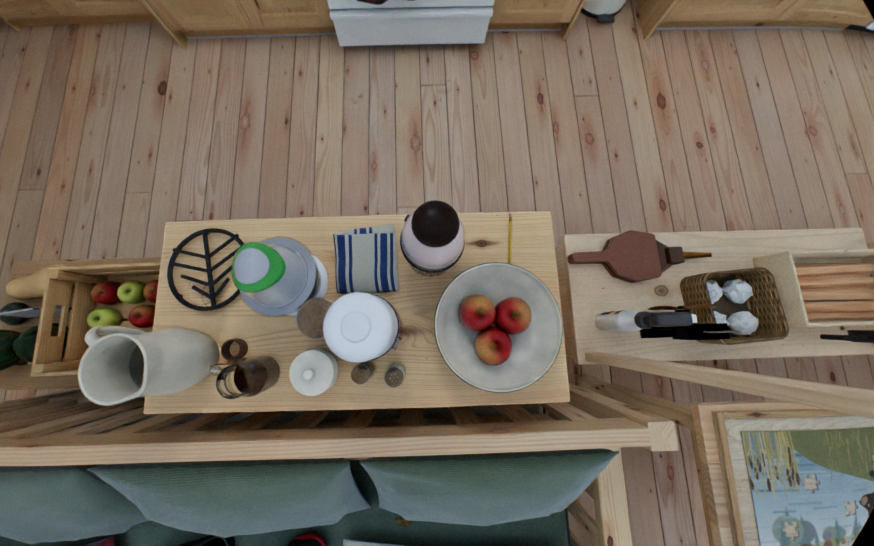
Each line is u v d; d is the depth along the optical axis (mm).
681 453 1442
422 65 1801
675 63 1815
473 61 1808
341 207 1645
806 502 753
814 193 1675
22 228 1618
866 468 766
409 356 723
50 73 1783
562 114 1750
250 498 710
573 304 954
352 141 1713
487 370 683
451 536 987
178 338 613
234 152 1699
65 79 1776
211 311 738
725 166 1700
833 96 1782
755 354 931
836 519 745
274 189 1662
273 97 1760
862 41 1857
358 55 1811
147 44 1820
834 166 1704
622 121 1745
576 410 870
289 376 713
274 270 554
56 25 1842
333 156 1697
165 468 716
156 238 1612
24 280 1034
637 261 942
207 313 737
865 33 1870
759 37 1850
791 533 743
